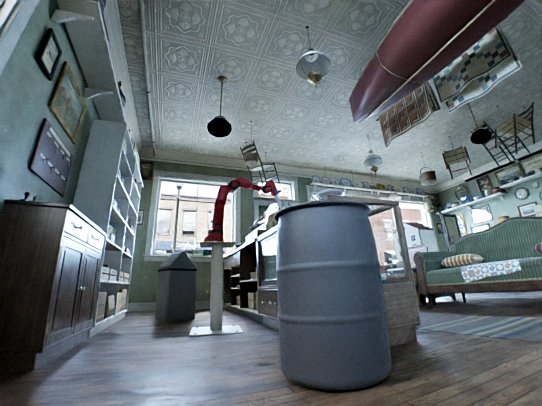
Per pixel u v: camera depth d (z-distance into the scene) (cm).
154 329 238.1
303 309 97.9
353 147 545.4
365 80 293.4
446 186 766.7
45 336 115.0
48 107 163.9
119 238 295.3
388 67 257.1
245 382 101.4
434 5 195.1
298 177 629.1
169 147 511.0
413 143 535.9
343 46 303.4
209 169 553.6
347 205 110.8
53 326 124.0
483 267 233.1
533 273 194.0
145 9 245.5
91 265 183.9
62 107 182.0
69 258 143.0
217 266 242.6
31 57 136.6
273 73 342.4
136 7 242.4
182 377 107.8
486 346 121.6
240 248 346.1
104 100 241.2
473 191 687.6
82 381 99.0
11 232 122.7
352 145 537.2
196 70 329.4
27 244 123.9
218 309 230.2
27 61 133.5
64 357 133.4
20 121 135.1
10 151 129.2
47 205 132.4
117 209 274.7
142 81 339.8
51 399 80.3
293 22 271.3
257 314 266.5
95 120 249.3
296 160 593.4
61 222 133.3
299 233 108.2
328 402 79.8
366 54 315.3
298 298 100.4
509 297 304.7
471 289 241.6
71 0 148.8
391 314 147.8
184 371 116.0
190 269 317.0
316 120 449.4
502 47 238.7
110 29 253.3
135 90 354.8
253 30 278.8
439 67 251.3
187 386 97.4
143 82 341.7
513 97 393.0
